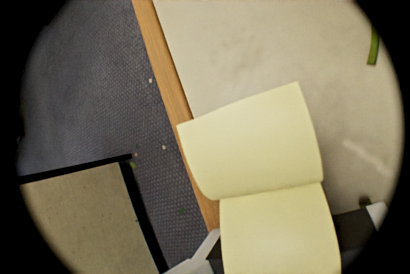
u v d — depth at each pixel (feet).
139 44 4.037
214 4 0.266
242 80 0.256
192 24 0.282
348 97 0.205
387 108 0.186
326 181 0.220
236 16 0.254
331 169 0.217
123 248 3.194
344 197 0.211
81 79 5.004
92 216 2.928
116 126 4.460
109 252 2.917
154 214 4.132
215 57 0.270
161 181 3.986
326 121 0.217
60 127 5.636
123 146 4.397
